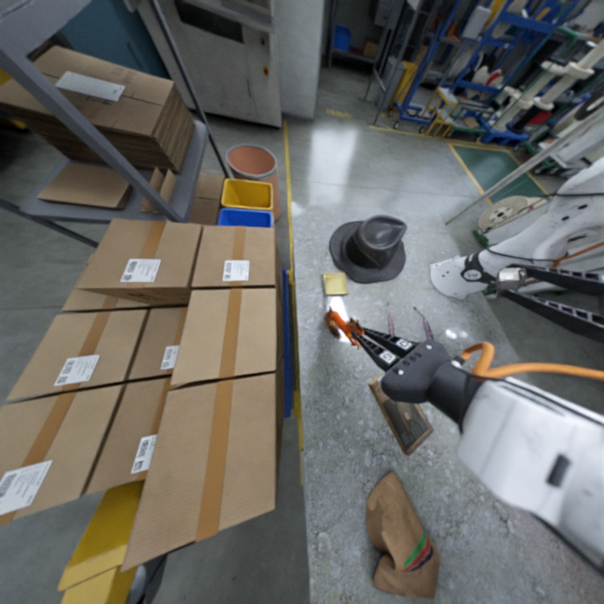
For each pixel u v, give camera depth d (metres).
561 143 0.965
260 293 0.548
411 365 0.184
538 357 1.409
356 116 2.617
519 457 0.082
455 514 0.331
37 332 0.901
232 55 1.534
